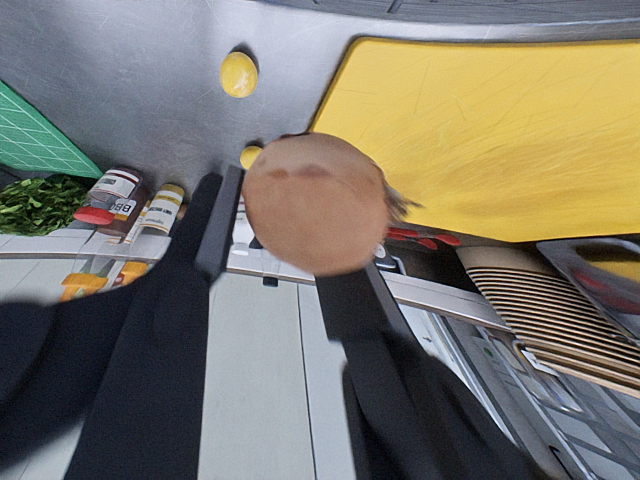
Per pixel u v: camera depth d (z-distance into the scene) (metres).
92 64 0.264
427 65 0.206
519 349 0.614
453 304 0.601
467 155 0.300
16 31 0.248
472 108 0.241
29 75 0.292
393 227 0.567
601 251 0.456
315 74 0.240
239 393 1.034
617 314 0.440
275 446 0.974
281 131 0.322
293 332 1.194
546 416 1.260
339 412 1.056
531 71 0.210
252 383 1.056
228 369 1.072
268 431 0.990
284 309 1.255
